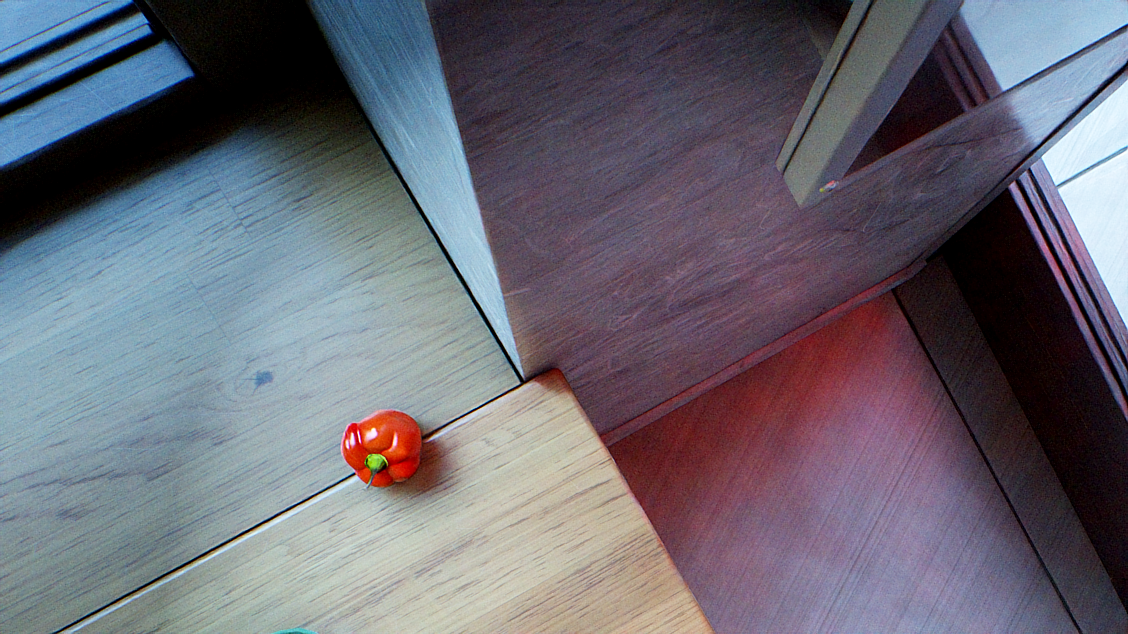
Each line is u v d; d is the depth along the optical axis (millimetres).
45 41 747
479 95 366
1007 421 1801
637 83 428
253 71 820
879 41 346
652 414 1641
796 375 1747
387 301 866
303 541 861
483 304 821
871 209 1009
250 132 848
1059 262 1493
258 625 858
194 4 715
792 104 564
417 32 338
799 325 1655
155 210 840
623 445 1710
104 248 835
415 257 868
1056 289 1505
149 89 788
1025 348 1673
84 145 796
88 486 838
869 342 1763
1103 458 1630
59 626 837
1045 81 881
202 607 852
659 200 599
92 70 782
